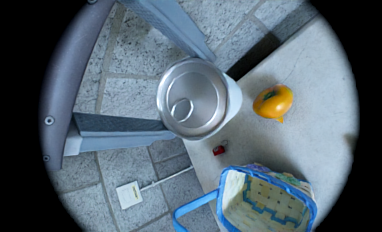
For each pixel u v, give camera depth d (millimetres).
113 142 94
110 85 294
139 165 621
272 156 318
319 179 250
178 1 193
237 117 373
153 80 344
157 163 677
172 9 76
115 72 268
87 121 83
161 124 146
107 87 295
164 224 560
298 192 188
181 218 613
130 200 520
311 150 259
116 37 205
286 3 265
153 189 606
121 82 301
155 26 94
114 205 489
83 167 486
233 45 344
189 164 780
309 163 263
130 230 477
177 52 291
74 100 54
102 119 96
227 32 293
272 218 292
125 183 551
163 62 301
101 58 224
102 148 89
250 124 349
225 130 405
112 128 93
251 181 356
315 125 251
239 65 450
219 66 408
